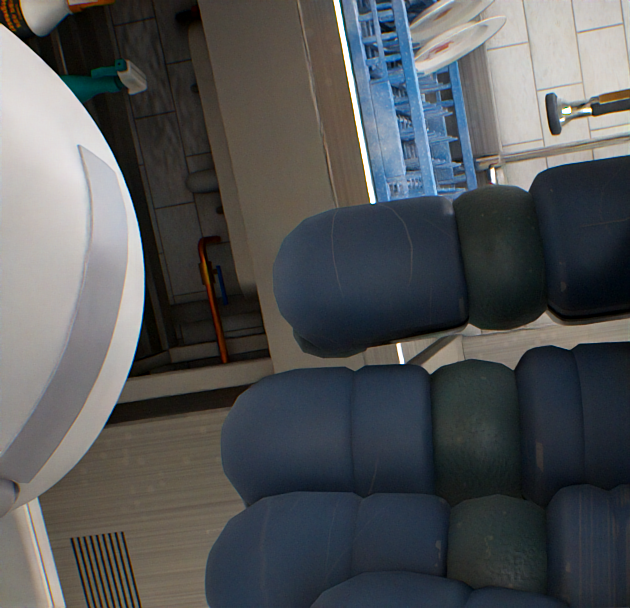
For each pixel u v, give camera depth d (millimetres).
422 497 84
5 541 726
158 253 2450
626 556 78
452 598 66
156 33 2414
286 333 1784
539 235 101
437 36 2065
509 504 83
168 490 1891
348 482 94
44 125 91
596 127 2333
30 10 1802
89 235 92
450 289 101
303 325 103
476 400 94
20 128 88
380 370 97
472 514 82
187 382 1856
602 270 100
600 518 80
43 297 88
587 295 102
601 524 80
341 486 94
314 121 1701
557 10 2291
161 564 1925
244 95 1707
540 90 2331
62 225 90
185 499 1891
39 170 88
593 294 102
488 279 101
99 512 1919
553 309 105
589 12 2283
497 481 95
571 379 94
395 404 94
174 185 2485
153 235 2437
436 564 79
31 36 1840
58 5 1814
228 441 96
